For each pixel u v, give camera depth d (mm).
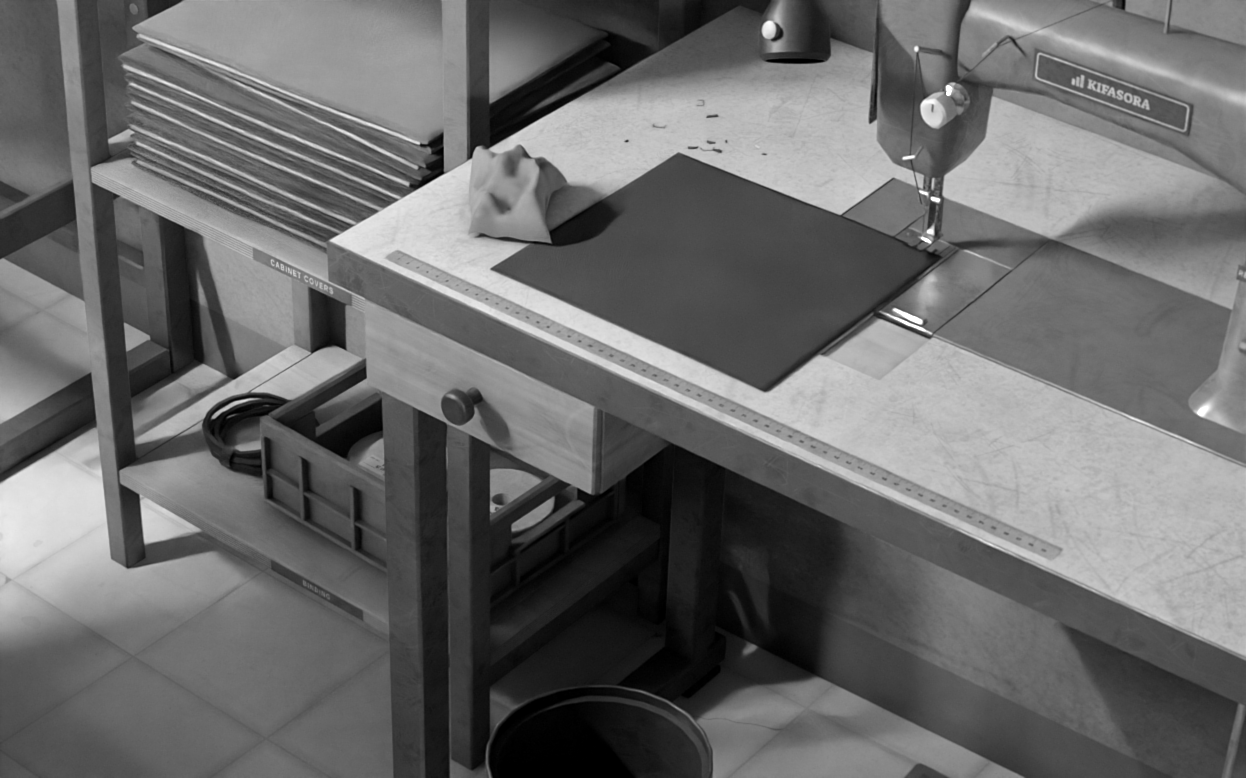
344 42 2536
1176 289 1999
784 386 1897
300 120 2469
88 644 2823
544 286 2016
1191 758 2445
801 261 2040
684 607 2693
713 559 2674
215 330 3252
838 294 1999
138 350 3253
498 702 2736
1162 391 1879
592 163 2183
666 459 2730
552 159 2190
